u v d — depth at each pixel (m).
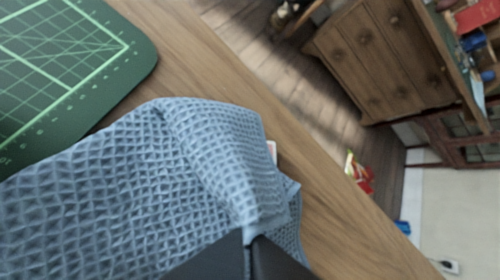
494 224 1.321
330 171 0.233
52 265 0.082
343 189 0.239
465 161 1.654
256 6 1.324
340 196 0.233
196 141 0.111
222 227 0.127
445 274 1.331
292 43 1.455
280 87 1.278
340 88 1.690
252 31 1.250
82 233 0.091
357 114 1.751
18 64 0.104
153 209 0.111
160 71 0.148
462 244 1.369
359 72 1.380
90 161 0.097
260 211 0.094
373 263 0.239
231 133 0.127
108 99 0.123
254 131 0.157
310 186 0.209
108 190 0.101
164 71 0.150
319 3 1.128
